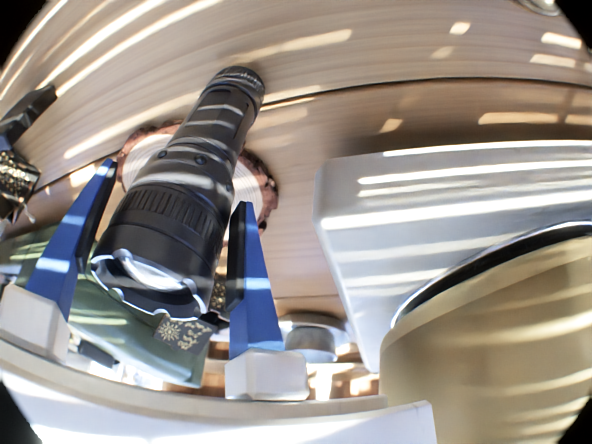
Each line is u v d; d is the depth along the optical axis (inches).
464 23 4.06
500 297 4.27
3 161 6.33
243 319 2.76
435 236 5.12
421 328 5.50
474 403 3.61
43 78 5.09
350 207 5.14
